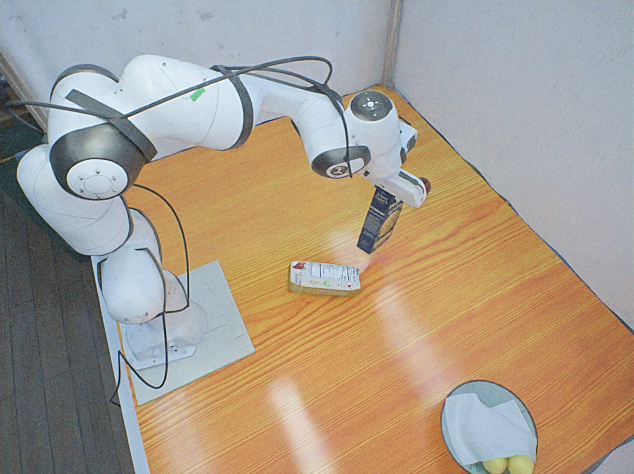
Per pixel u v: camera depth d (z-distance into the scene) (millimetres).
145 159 531
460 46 1218
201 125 543
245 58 1310
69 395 1747
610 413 928
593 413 930
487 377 985
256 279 1157
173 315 913
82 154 463
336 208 1297
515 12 998
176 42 1172
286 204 1312
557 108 998
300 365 1014
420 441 908
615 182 931
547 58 969
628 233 949
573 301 1093
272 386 986
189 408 961
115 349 1050
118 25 1062
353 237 1232
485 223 1250
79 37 1044
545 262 1166
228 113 554
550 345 1026
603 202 981
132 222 690
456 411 909
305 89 738
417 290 1125
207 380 998
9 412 1709
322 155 704
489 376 986
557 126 1020
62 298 2020
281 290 1135
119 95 510
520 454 793
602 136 912
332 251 1205
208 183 1372
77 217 587
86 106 487
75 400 1735
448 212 1278
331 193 1334
